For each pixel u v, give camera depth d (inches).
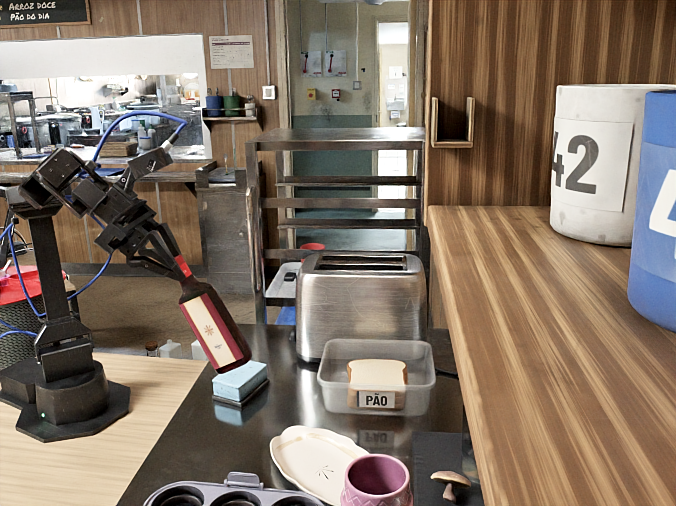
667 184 8.04
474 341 8.43
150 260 29.56
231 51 150.97
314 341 44.58
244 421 37.89
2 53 157.67
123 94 458.32
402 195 280.86
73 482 36.05
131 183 29.23
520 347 8.21
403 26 382.66
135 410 43.97
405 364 41.52
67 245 172.46
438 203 17.17
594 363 7.71
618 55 15.48
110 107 439.46
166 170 162.51
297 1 225.96
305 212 249.74
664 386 7.10
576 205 12.94
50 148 179.82
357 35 226.89
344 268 45.47
